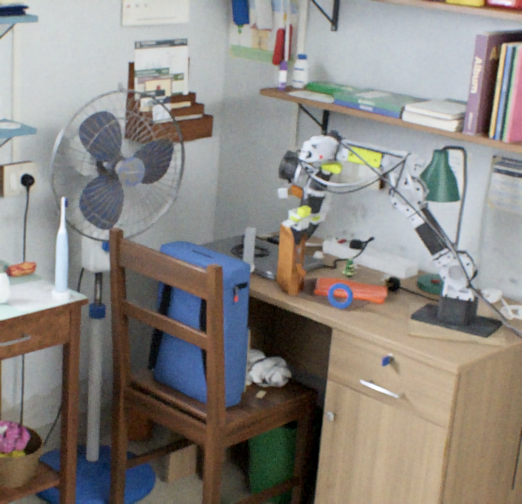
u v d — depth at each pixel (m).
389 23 3.486
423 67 3.430
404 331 3.045
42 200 3.598
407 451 3.023
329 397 3.180
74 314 3.235
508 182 3.300
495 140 3.060
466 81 3.337
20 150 3.489
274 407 3.286
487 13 3.003
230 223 4.111
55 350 3.803
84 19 3.523
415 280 3.447
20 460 3.299
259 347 3.902
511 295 3.363
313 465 3.718
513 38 3.111
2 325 3.049
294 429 3.577
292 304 3.193
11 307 3.126
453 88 3.372
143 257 3.168
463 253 3.045
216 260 3.180
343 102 3.405
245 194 4.034
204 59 3.917
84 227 3.479
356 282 3.324
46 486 3.391
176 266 3.080
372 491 3.133
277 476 3.649
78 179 3.676
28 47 3.409
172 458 3.745
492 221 3.362
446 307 3.064
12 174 3.448
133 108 3.705
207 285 3.000
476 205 3.390
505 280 3.368
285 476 3.647
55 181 3.614
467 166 3.385
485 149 3.334
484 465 3.102
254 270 3.404
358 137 3.645
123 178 3.292
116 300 3.294
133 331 4.031
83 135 3.208
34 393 3.790
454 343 2.985
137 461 3.541
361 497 3.165
